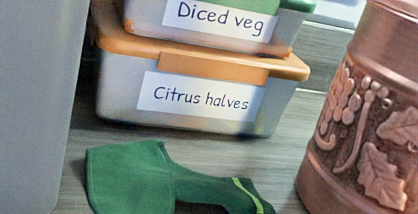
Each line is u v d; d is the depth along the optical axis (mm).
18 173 274
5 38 237
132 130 457
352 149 354
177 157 431
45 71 251
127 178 363
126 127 459
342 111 366
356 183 352
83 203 338
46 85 254
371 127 340
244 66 450
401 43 319
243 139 502
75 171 371
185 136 474
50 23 240
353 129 354
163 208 346
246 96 478
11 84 249
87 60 596
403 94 319
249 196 378
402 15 315
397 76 321
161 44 430
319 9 663
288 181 443
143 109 456
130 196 350
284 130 552
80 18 248
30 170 276
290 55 515
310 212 394
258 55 481
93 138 424
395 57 323
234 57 452
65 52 250
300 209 404
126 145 390
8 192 279
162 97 454
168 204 349
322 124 394
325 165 380
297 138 541
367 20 357
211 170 426
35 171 277
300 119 598
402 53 318
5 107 254
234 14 446
